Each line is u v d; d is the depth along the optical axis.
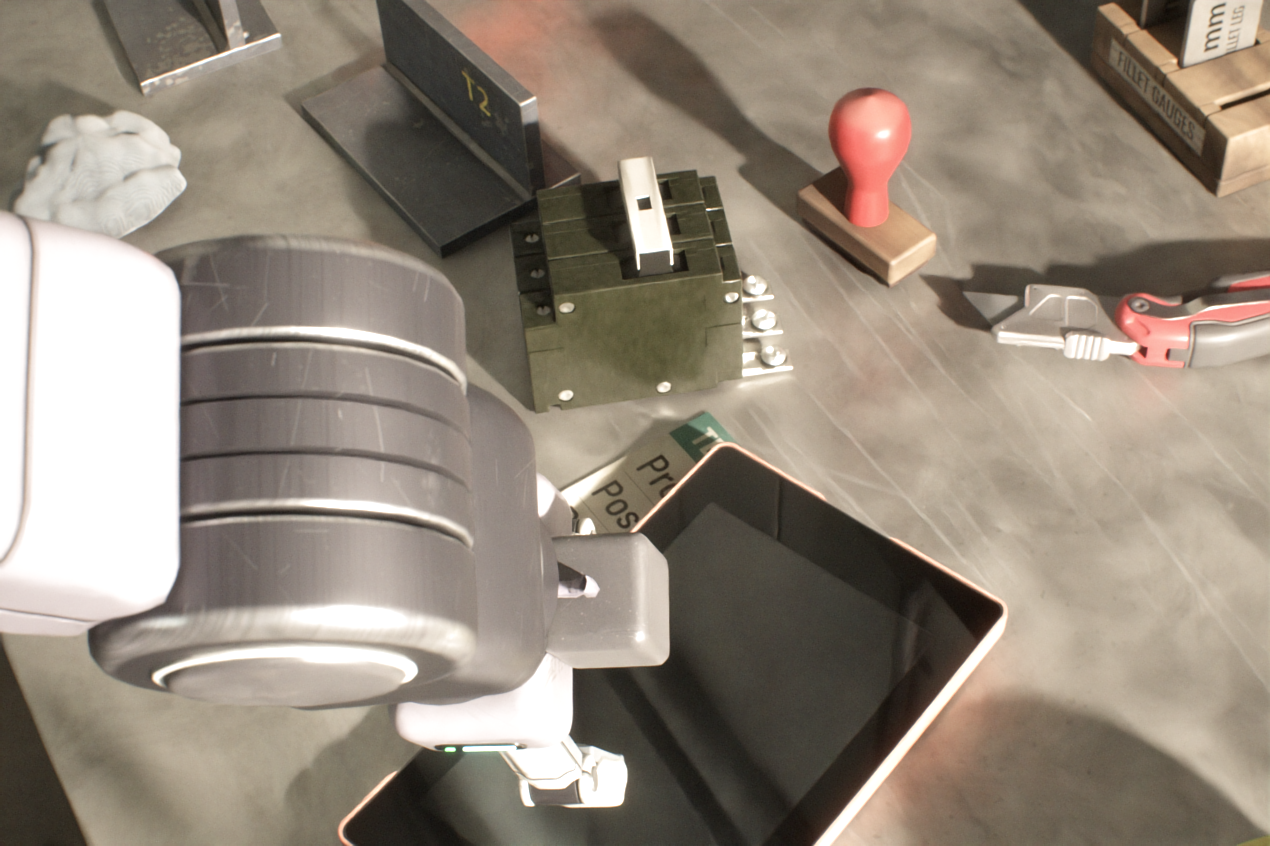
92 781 0.611
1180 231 0.758
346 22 0.876
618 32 0.859
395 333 0.267
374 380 0.262
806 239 0.764
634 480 0.684
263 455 0.253
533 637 0.320
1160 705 0.612
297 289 0.261
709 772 0.589
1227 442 0.684
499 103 0.755
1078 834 0.582
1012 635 0.634
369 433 0.260
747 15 0.864
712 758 0.592
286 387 0.256
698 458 0.690
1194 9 0.754
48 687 0.636
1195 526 0.660
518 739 0.368
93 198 0.768
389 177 0.789
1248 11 0.769
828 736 0.596
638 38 0.856
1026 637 0.633
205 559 0.249
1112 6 0.805
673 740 0.597
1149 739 0.603
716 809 0.581
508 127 0.759
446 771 0.593
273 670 0.257
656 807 0.582
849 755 0.591
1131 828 0.582
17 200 0.763
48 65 0.870
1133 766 0.597
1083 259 0.750
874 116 0.698
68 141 0.766
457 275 0.759
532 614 0.321
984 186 0.780
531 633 0.319
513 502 0.322
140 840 0.596
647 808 0.582
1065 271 0.746
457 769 0.593
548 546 0.353
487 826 0.579
